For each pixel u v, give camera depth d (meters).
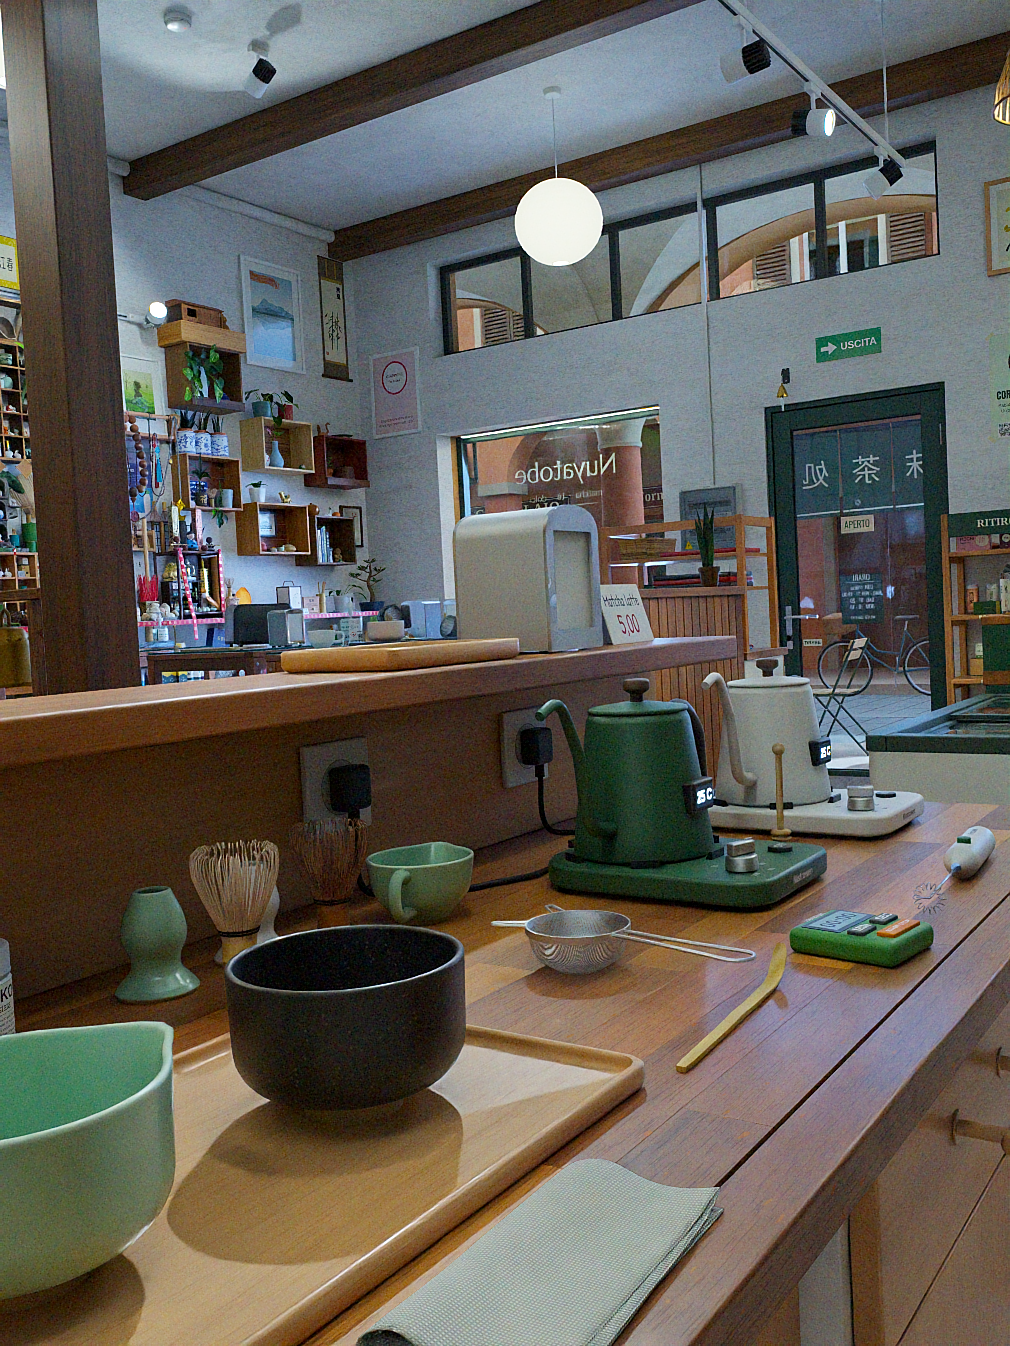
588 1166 0.523
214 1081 0.655
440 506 7.751
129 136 6.138
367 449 8.053
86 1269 0.428
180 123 6.013
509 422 7.405
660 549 4.881
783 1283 0.479
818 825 1.247
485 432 7.697
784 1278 0.480
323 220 7.581
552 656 1.195
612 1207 0.495
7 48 2.151
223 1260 0.469
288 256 7.534
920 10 5.240
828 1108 0.594
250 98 5.769
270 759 1.039
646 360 6.856
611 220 7.025
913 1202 0.726
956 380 5.921
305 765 1.064
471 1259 0.457
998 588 5.876
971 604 5.874
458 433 7.734
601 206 6.952
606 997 0.780
